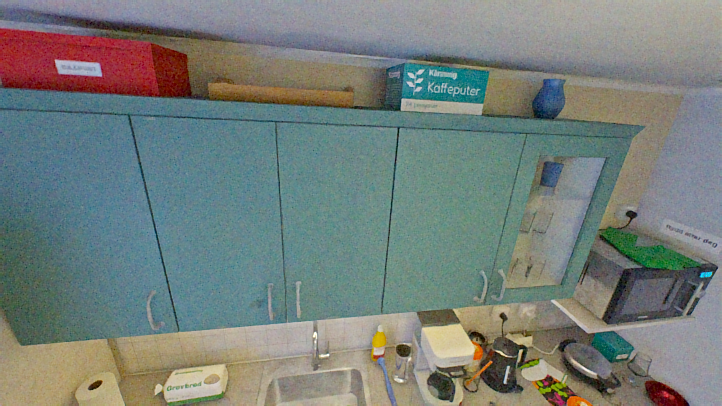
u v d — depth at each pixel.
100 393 1.050
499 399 1.355
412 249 1.013
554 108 1.039
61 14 0.694
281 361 1.470
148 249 0.837
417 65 0.859
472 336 1.653
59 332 0.878
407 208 0.949
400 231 0.976
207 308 0.944
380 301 1.071
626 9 0.419
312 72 1.045
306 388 1.444
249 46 0.952
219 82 0.807
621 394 1.418
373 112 0.793
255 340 1.421
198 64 0.971
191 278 0.895
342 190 0.884
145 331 0.932
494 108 1.226
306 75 1.045
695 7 0.395
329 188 0.873
